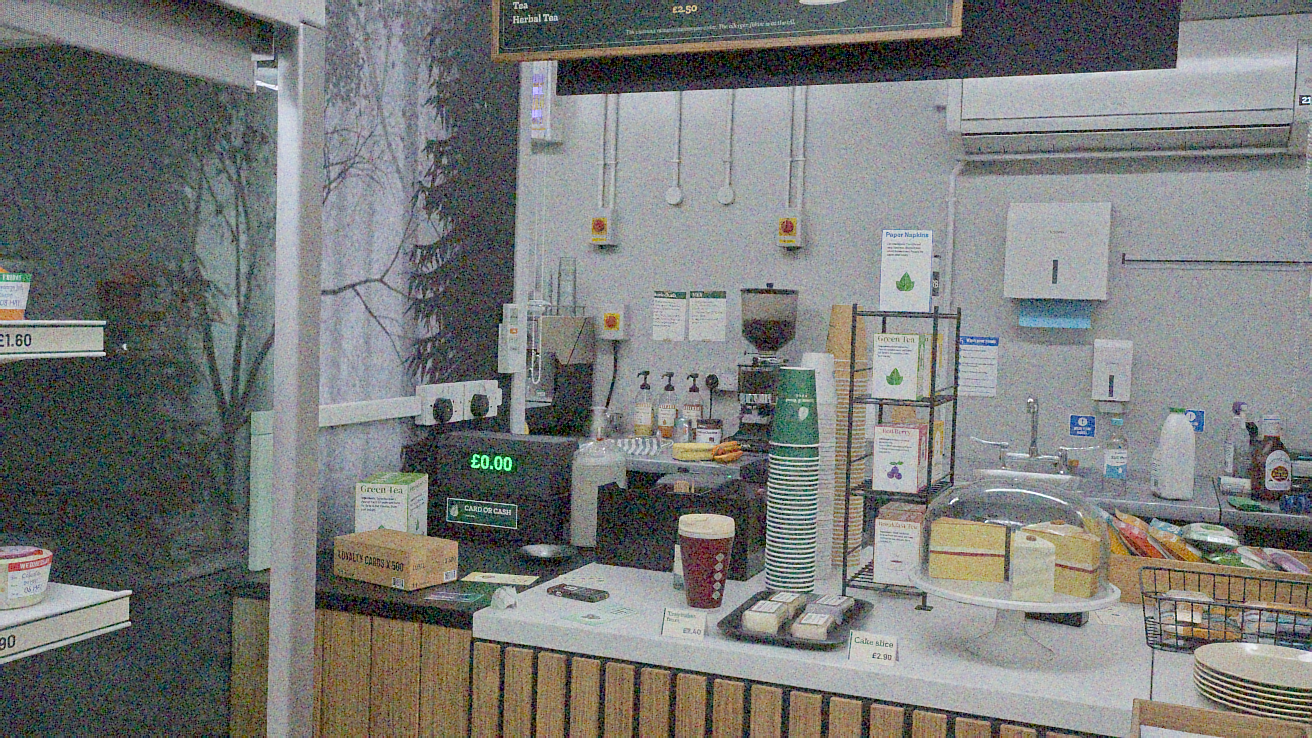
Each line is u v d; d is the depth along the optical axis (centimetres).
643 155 475.9
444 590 209.7
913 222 436.7
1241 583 210.1
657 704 181.7
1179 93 380.1
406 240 260.9
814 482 214.0
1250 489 359.2
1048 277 406.4
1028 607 167.4
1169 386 406.4
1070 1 210.8
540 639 191.0
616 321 474.4
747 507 222.6
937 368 222.9
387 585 210.3
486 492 257.5
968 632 193.1
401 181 258.2
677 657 182.2
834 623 194.6
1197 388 403.2
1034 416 396.6
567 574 224.8
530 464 254.5
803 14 220.5
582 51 237.1
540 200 493.8
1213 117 377.3
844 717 170.9
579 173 486.7
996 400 427.7
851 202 445.1
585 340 474.5
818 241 450.2
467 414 280.7
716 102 463.7
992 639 181.0
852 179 444.6
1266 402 395.7
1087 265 401.7
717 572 197.9
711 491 233.1
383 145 251.8
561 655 188.2
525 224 306.6
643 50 232.2
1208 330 401.4
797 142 452.1
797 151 452.2
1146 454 409.8
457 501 260.1
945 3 210.9
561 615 195.3
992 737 164.3
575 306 468.2
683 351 472.1
